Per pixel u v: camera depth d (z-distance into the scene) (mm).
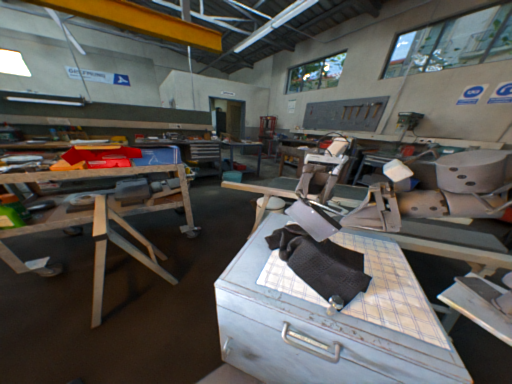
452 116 2437
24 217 1050
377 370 366
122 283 1111
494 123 2166
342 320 369
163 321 914
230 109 6708
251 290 426
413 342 337
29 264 1053
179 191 1489
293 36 4080
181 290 1087
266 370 607
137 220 1809
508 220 1958
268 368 590
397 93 2836
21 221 935
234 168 3493
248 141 3212
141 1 3865
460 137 2422
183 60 6293
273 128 5248
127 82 5829
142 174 3323
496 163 194
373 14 2803
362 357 363
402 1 2580
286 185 1517
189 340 841
